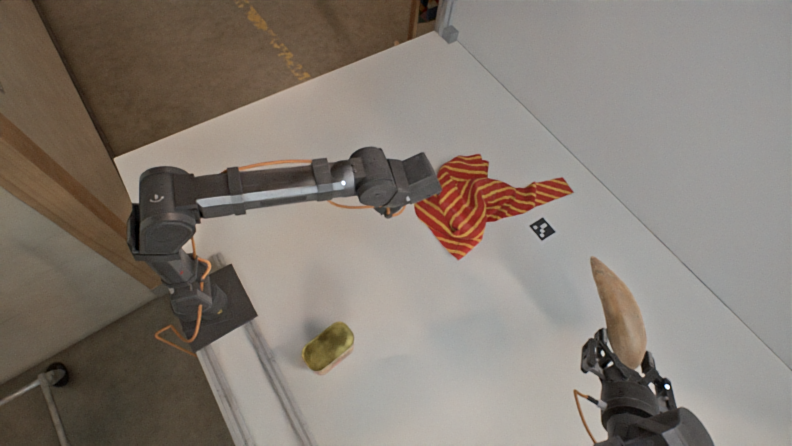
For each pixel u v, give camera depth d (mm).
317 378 837
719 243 918
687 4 755
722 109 787
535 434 816
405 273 959
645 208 1041
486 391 847
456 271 970
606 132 1034
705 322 952
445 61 1311
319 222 1006
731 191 844
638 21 843
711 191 879
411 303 925
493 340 898
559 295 959
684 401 865
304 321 890
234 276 900
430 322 908
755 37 694
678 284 994
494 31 1200
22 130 1075
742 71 732
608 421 571
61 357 1638
